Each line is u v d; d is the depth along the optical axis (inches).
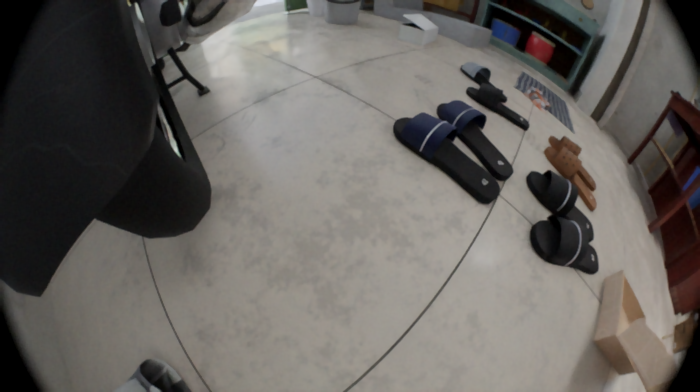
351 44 32.24
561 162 16.73
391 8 50.39
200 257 10.88
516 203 14.56
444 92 23.65
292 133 17.30
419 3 54.32
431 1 61.78
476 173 14.94
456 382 7.71
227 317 9.19
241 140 16.68
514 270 11.39
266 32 39.44
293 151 16.10
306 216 13.05
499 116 22.18
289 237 12.20
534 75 42.31
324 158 15.82
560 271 11.09
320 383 7.81
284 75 23.87
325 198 13.86
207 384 6.70
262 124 17.94
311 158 15.76
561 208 13.08
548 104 27.91
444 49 36.75
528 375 7.13
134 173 2.74
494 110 22.33
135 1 5.19
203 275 10.29
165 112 12.33
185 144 12.20
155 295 8.91
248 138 16.84
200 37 9.99
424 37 34.19
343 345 9.05
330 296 10.48
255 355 8.27
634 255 10.87
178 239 11.31
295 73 24.19
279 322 9.46
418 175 15.41
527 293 10.40
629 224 13.94
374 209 13.60
